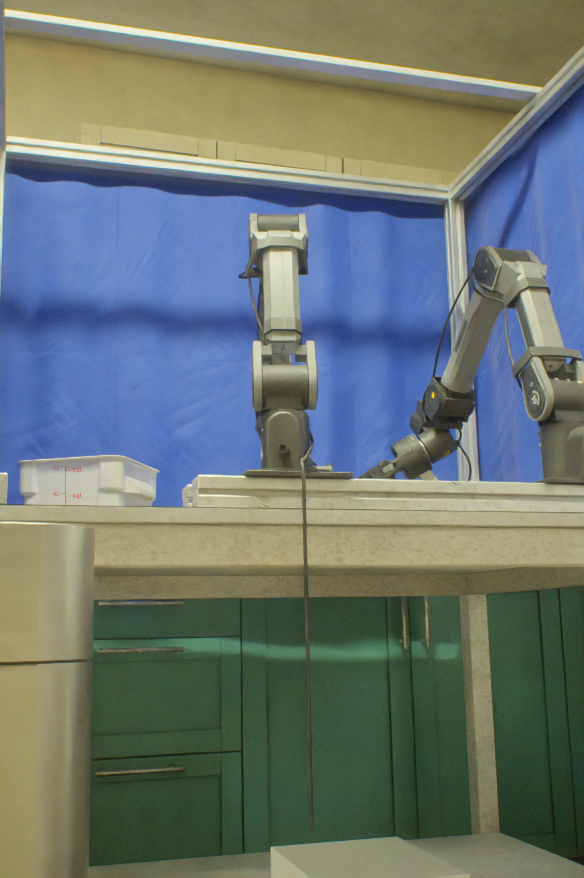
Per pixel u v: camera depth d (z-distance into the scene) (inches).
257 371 49.85
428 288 101.60
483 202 99.20
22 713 14.12
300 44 126.99
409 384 99.25
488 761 90.15
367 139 136.55
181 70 129.88
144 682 91.11
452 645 101.16
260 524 46.66
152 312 92.46
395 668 98.48
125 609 91.55
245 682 93.64
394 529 48.48
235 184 97.46
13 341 88.73
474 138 142.08
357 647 98.02
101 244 92.95
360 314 98.98
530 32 125.48
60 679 14.52
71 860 14.25
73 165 92.54
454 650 101.12
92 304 91.46
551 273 85.10
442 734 98.98
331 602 98.10
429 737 98.17
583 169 81.18
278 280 52.71
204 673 92.94
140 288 92.60
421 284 101.56
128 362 90.83
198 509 45.59
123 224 93.54
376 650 98.57
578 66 78.43
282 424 48.23
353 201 101.11
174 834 89.34
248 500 46.81
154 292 92.94
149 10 119.43
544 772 101.56
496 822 89.24
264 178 96.17
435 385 67.98
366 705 97.16
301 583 88.56
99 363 90.66
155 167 93.31
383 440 96.66
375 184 99.86
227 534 46.13
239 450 92.32
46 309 90.28
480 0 118.87
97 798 87.94
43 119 122.75
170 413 91.42
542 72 134.58
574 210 82.57
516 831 99.39
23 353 89.10
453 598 102.21
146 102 127.46
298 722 94.77
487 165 94.30
